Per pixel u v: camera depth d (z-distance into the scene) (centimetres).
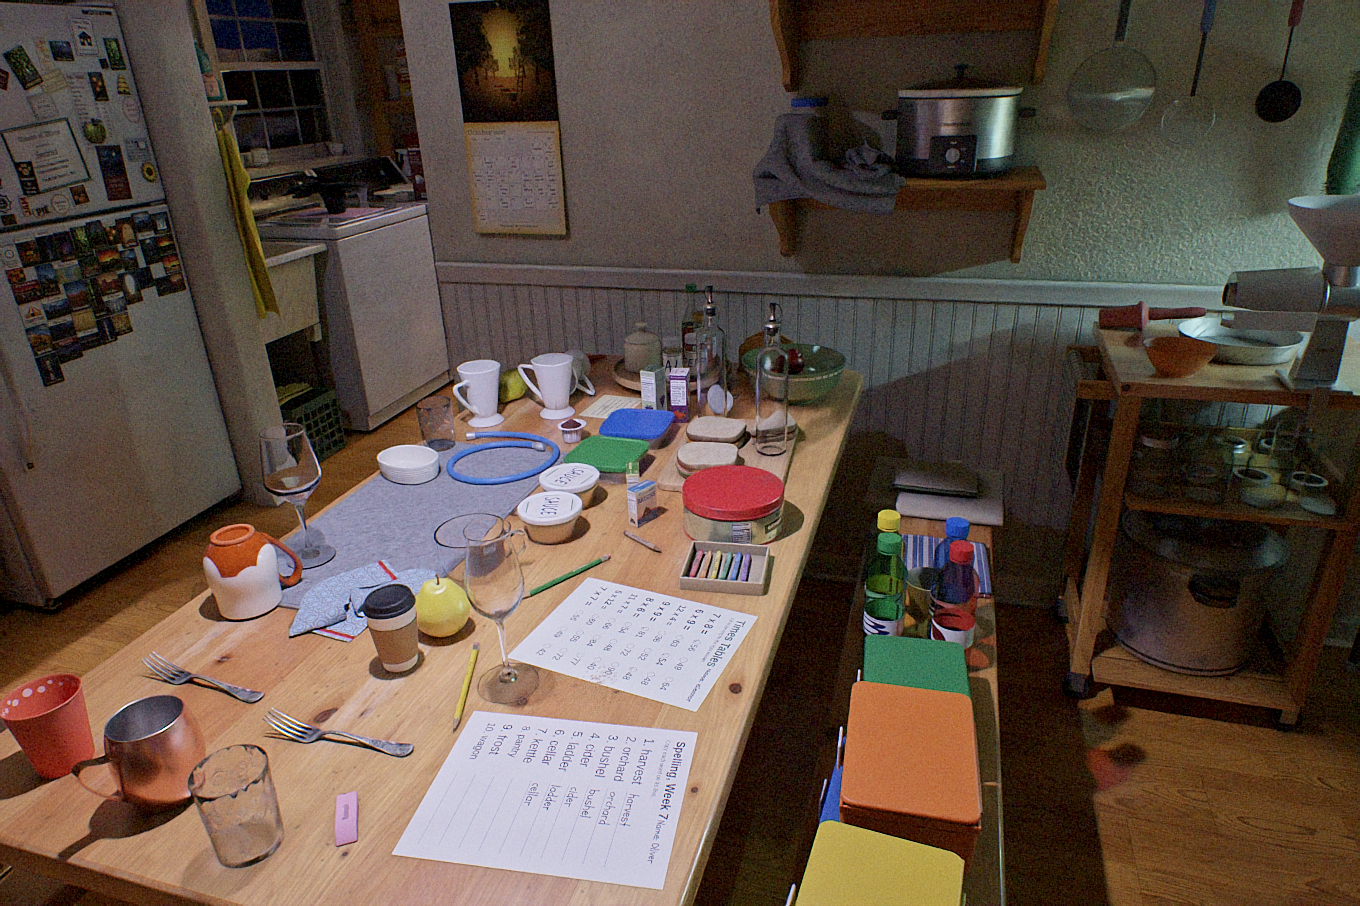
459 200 257.1
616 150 237.3
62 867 89.3
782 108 220.4
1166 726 206.2
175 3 269.7
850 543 263.4
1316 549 224.2
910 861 97.3
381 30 459.3
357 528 151.0
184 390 300.1
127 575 286.7
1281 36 185.2
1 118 235.3
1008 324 224.5
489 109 243.1
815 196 194.0
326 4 455.3
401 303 401.4
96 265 264.9
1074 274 215.7
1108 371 201.8
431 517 153.8
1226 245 203.6
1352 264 156.8
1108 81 188.6
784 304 239.9
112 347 272.7
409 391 413.7
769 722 212.1
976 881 117.3
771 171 196.9
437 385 439.1
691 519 142.5
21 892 121.0
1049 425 231.7
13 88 237.6
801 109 219.2
